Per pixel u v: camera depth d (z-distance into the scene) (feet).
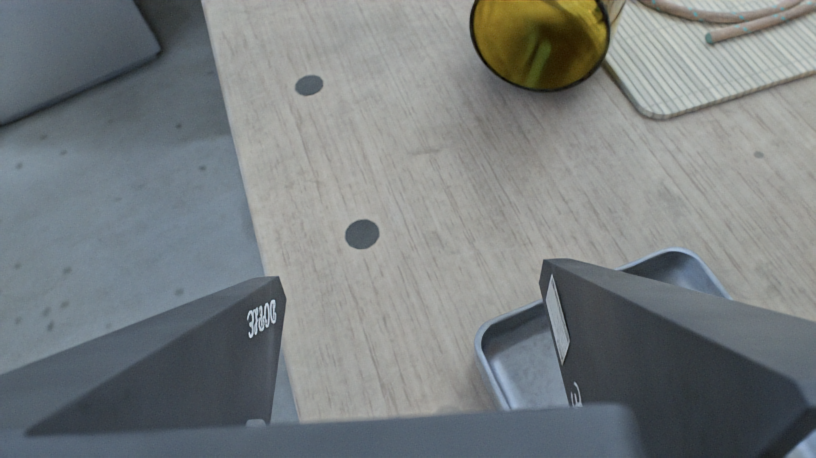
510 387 0.801
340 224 0.984
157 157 5.094
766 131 1.004
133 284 4.419
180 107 5.402
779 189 0.940
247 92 1.177
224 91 1.188
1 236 4.790
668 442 0.247
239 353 0.355
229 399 0.331
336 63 1.197
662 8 1.157
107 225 4.745
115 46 5.401
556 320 0.433
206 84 5.536
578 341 0.380
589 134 1.036
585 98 1.083
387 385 0.829
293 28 1.271
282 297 0.478
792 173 0.953
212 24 1.306
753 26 1.098
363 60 1.195
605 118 1.053
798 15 1.110
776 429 0.170
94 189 4.966
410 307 0.890
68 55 5.236
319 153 1.072
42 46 5.060
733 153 0.986
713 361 0.205
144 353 0.239
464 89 1.124
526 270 0.905
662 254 0.820
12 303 4.431
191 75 5.625
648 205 0.947
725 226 0.913
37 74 5.218
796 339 0.201
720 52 1.095
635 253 0.903
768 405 0.173
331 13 1.286
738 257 0.883
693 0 1.180
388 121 1.098
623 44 1.130
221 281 4.360
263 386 0.404
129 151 5.165
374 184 1.022
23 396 0.191
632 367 0.285
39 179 5.090
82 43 5.221
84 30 5.145
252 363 0.381
